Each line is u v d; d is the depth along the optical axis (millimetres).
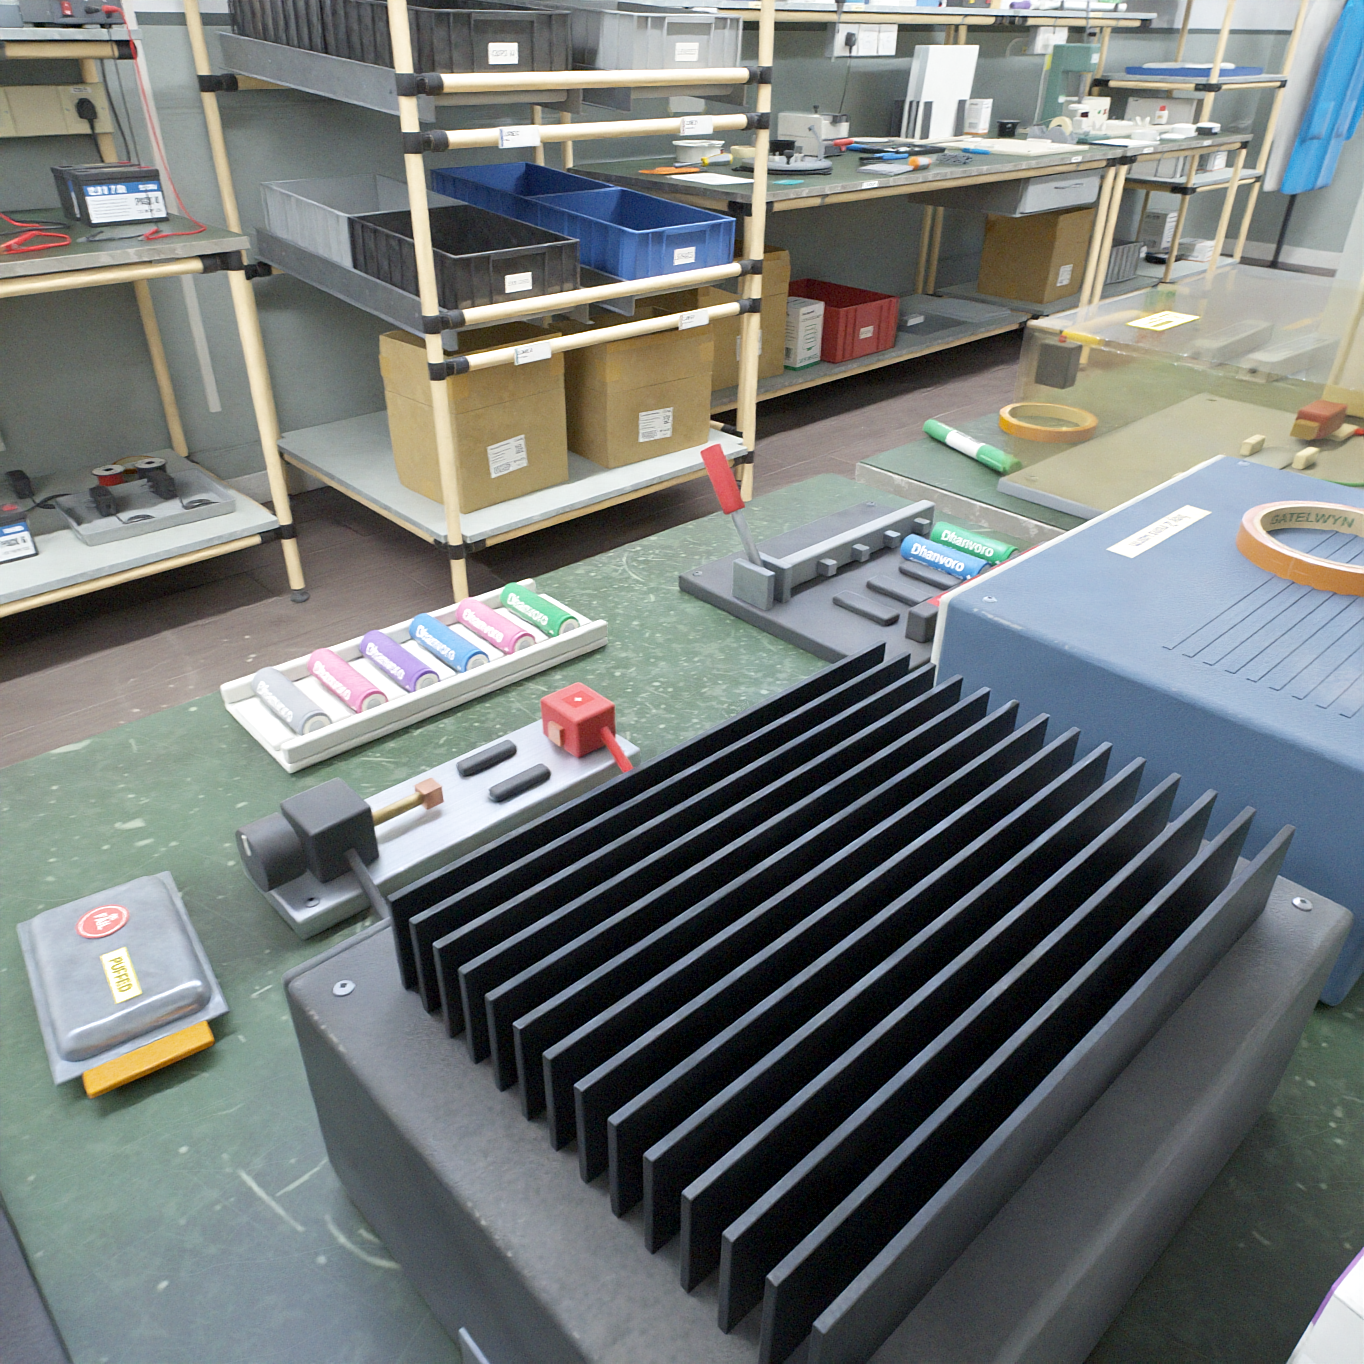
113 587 2422
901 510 808
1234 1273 346
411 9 1828
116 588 2418
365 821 481
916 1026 271
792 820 332
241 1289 339
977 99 4065
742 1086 245
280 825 465
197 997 420
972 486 940
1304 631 474
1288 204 5502
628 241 2296
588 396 2547
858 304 3601
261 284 2644
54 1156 378
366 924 476
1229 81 4368
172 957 433
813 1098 244
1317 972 330
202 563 2534
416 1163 275
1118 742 460
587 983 270
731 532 849
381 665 638
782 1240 232
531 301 2130
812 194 2697
